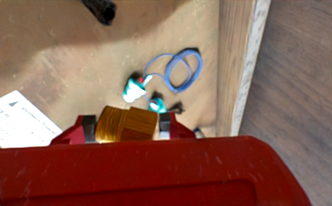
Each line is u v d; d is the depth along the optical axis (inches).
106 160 4.86
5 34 7.45
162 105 14.59
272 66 16.32
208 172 4.72
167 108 17.23
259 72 18.07
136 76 12.69
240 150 5.37
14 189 4.12
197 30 13.19
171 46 12.76
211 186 4.53
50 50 8.72
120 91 12.72
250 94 21.30
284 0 12.30
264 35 15.16
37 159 4.78
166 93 15.73
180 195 4.31
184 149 5.29
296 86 15.45
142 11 10.04
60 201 4.07
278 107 18.70
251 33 12.28
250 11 11.04
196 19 12.51
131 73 12.28
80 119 6.72
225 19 13.10
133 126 6.49
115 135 6.63
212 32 14.19
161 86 14.80
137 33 10.70
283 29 13.52
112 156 4.97
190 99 18.52
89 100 11.75
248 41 12.88
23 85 9.02
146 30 10.90
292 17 12.50
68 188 4.20
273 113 19.88
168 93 15.89
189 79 16.32
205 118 23.41
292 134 19.31
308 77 14.08
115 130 6.58
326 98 13.85
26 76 8.84
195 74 16.01
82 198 4.14
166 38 12.09
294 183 4.34
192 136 6.20
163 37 11.91
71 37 8.88
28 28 7.74
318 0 10.75
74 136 6.28
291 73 15.12
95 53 10.04
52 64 9.16
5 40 7.57
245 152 5.31
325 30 11.33
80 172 4.54
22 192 4.08
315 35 11.97
